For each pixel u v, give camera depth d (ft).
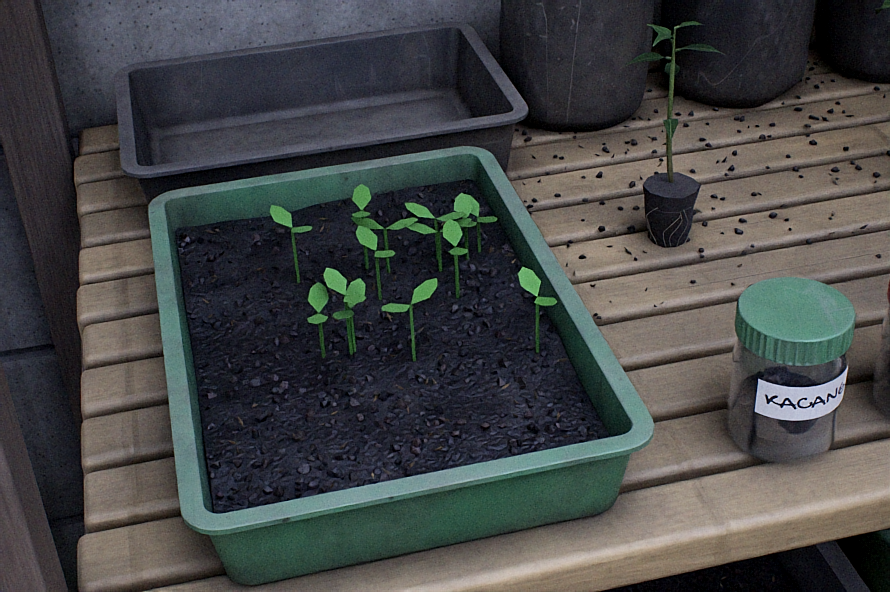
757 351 2.201
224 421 2.269
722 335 2.641
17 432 1.870
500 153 3.156
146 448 2.424
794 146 3.307
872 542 3.830
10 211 3.725
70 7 3.454
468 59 3.479
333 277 2.373
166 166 2.937
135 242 3.047
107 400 2.549
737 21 3.327
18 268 3.828
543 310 2.519
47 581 1.907
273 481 2.128
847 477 2.274
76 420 3.912
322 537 2.062
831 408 2.249
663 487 2.273
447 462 2.163
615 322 2.735
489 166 2.872
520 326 2.470
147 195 3.000
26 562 1.845
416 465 2.164
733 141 3.361
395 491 2.004
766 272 2.828
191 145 3.426
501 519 2.147
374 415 2.272
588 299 2.770
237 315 2.561
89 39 3.513
